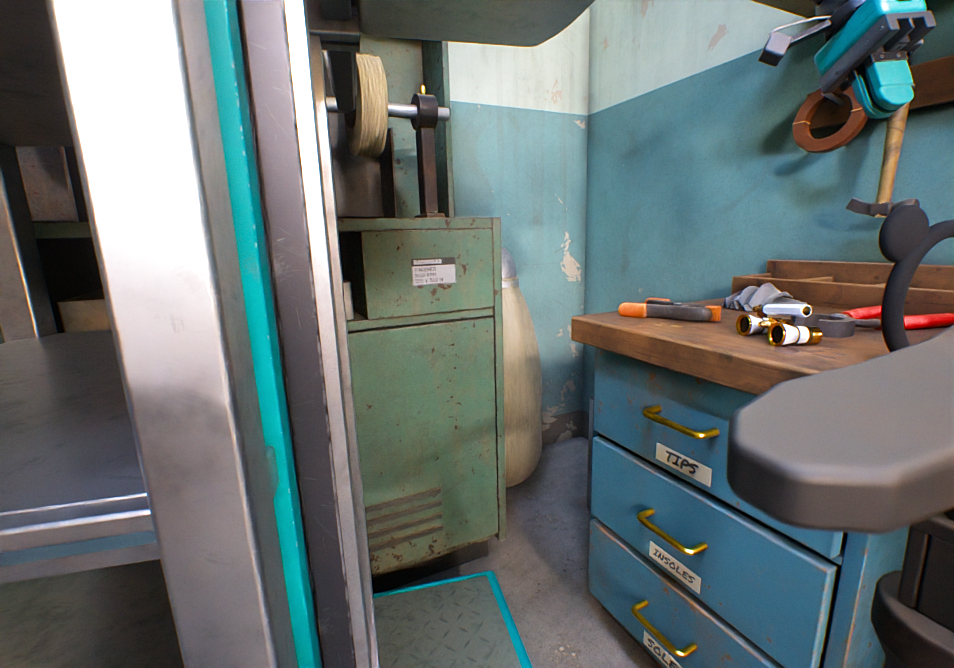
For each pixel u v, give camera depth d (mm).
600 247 1546
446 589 828
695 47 1136
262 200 261
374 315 849
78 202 831
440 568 1070
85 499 196
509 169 1436
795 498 109
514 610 954
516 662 680
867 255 866
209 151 178
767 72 988
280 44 232
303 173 249
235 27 215
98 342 534
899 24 471
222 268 182
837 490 105
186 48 160
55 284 719
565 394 1704
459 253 899
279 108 237
